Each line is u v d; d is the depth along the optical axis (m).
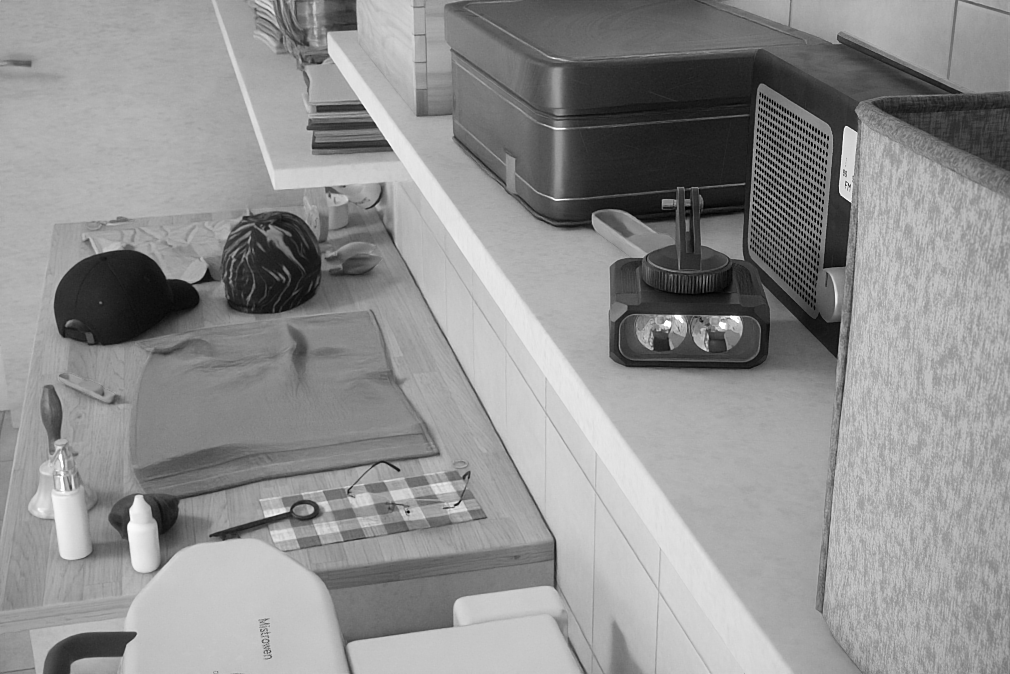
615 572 1.455
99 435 1.951
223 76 3.746
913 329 0.356
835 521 0.417
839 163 0.605
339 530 1.703
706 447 0.547
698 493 0.513
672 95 0.780
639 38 0.827
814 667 0.414
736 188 0.818
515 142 0.835
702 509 0.502
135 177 3.779
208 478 1.823
